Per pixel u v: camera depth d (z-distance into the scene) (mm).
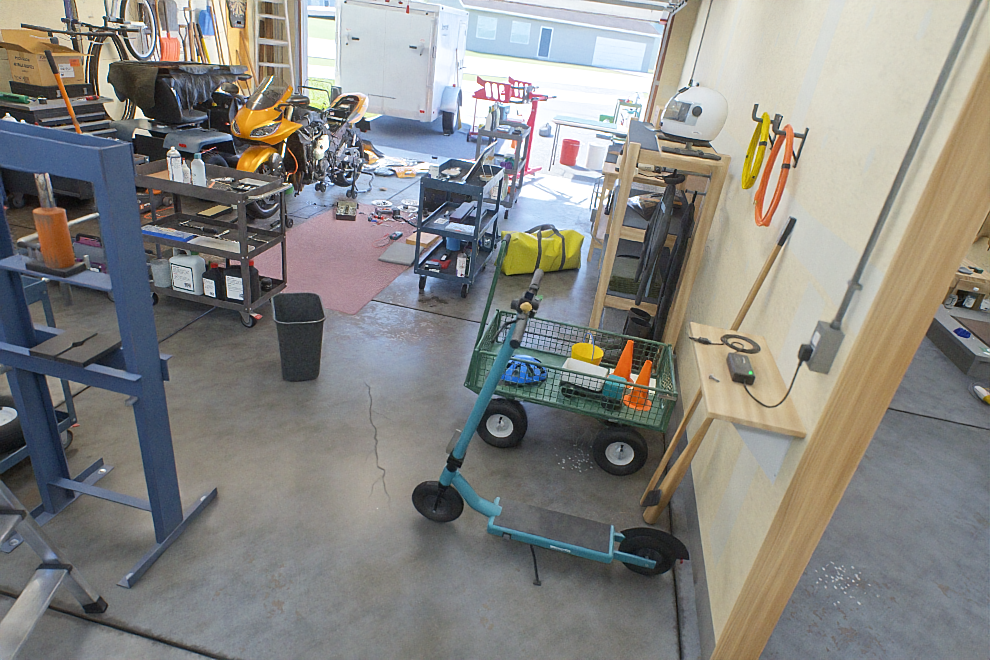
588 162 9609
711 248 3378
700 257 3314
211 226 3852
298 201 6107
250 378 3206
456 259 4816
